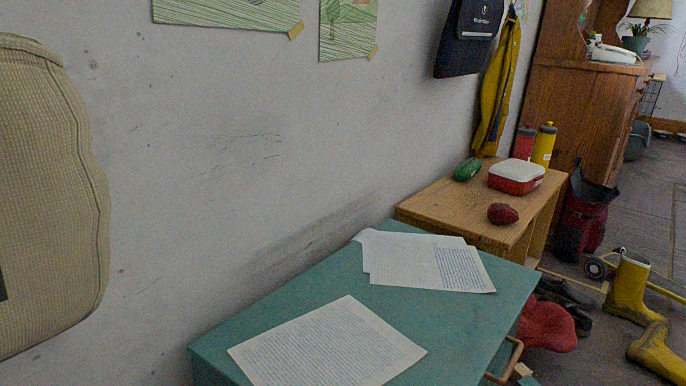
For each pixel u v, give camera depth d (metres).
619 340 1.538
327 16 0.876
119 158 0.611
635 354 1.417
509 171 1.463
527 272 1.048
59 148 0.429
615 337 1.551
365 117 1.104
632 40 2.379
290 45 0.820
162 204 0.690
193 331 0.823
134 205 0.650
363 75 1.044
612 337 1.550
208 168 0.744
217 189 0.773
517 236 1.198
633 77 1.960
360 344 0.781
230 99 0.741
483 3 1.283
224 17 0.682
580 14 2.021
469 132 1.779
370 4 0.982
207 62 0.684
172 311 0.768
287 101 0.856
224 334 0.783
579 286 1.841
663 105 4.606
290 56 0.828
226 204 0.801
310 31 0.853
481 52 1.424
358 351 0.765
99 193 0.484
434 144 1.517
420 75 1.285
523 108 2.274
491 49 1.715
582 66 2.055
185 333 0.808
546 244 2.175
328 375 0.710
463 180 1.543
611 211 2.626
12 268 0.430
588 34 2.935
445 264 1.054
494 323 0.862
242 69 0.743
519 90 2.220
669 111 4.589
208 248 0.795
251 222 0.869
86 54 0.540
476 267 1.051
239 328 0.800
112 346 0.688
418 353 0.767
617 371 1.396
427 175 1.544
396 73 1.168
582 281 1.878
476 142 1.758
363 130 1.114
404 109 1.263
